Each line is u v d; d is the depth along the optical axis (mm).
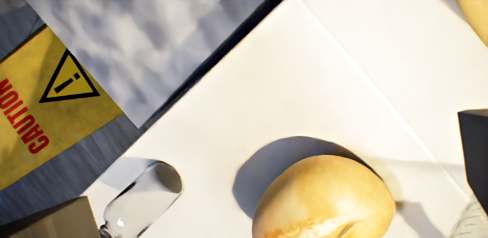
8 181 1533
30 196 2849
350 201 459
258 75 505
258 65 500
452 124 427
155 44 652
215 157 592
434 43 403
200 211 653
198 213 657
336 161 473
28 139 1555
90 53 723
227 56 514
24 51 1553
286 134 523
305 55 468
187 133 596
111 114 1647
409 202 487
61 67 1592
